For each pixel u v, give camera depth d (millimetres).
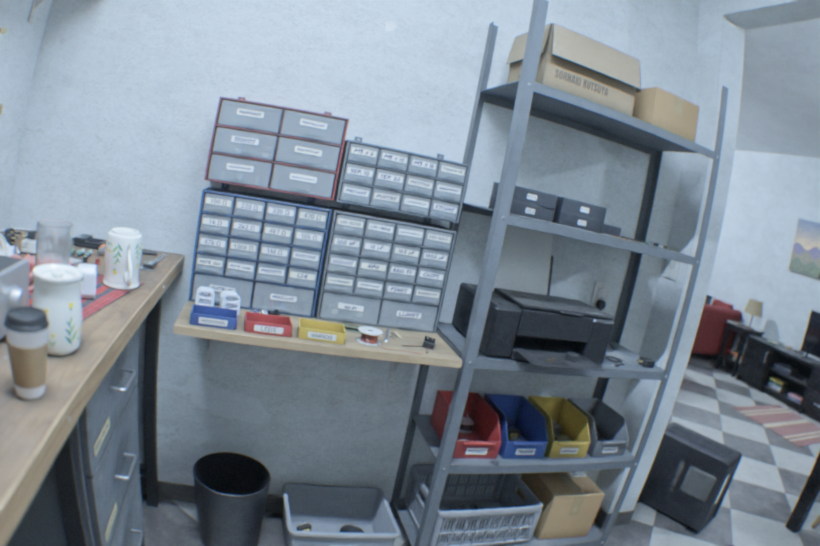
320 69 1501
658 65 1787
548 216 1512
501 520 1632
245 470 1620
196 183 1479
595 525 2025
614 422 1814
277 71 1470
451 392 1754
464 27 1580
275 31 1440
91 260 1197
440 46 1576
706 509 1946
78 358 662
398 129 1601
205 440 1649
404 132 1608
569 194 1797
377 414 1786
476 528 1612
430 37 1561
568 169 1776
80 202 1388
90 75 1310
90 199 1396
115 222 1434
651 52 1768
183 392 1597
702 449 2039
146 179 1435
